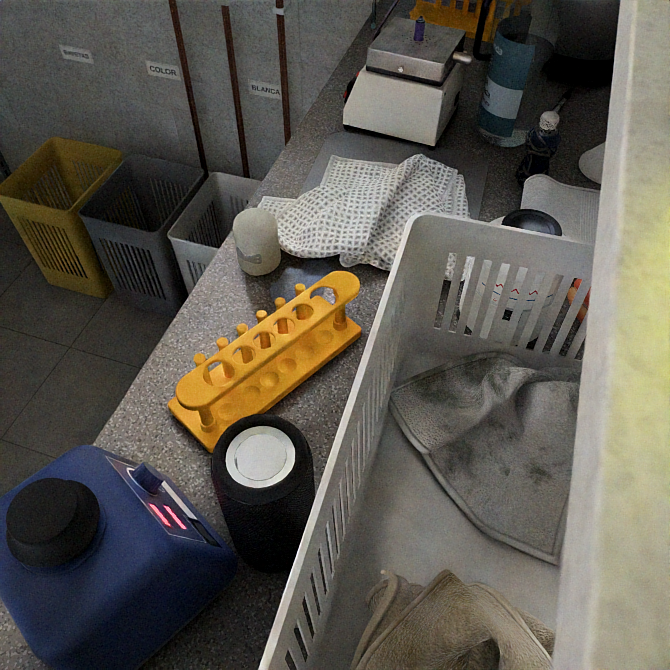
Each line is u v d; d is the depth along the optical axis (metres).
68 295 1.999
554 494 0.604
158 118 1.815
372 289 0.786
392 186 0.832
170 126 1.823
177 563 0.432
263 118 1.692
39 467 1.623
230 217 1.906
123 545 0.422
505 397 0.628
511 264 0.589
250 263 0.783
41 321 1.932
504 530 0.580
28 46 1.769
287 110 1.593
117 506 0.440
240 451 0.456
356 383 0.457
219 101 1.697
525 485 0.603
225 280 0.796
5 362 1.833
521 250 0.574
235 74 1.564
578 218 0.824
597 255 0.181
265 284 0.791
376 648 0.494
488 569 0.567
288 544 0.502
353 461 0.505
